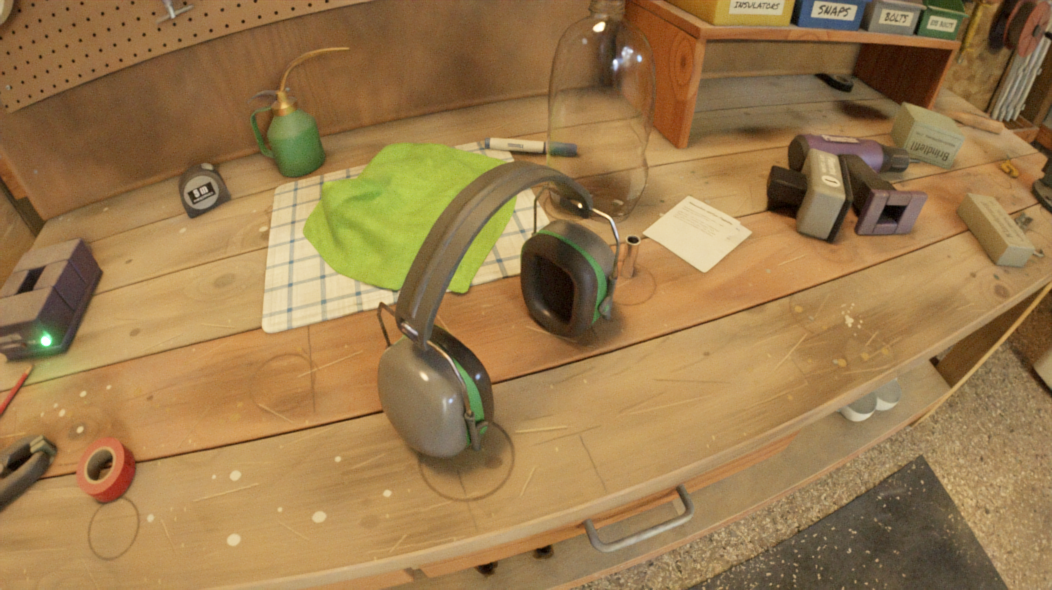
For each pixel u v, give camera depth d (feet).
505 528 1.195
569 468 1.308
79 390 1.450
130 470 1.226
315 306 1.713
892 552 3.412
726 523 3.317
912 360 1.489
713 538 3.753
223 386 1.490
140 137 2.190
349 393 1.482
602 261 1.395
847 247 1.901
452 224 0.991
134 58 1.857
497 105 2.774
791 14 2.078
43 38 1.588
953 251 1.881
